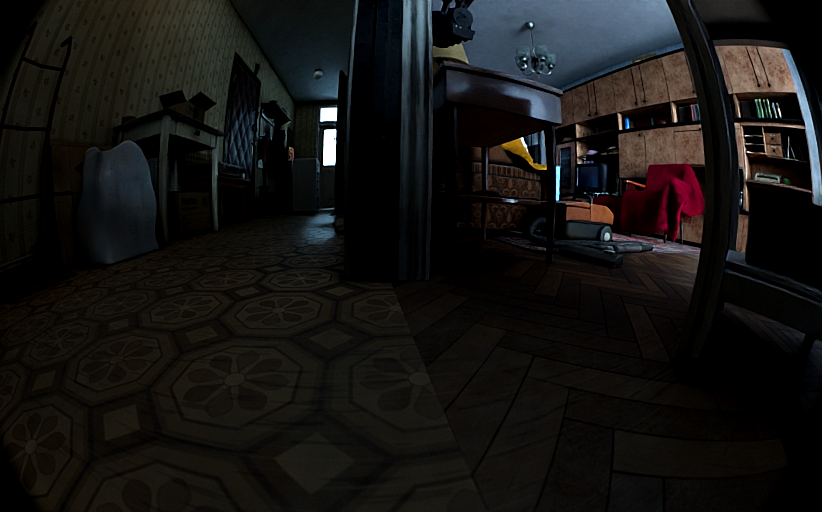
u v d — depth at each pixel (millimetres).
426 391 250
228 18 1775
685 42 133
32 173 321
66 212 546
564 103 3513
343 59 3638
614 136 2805
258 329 358
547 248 818
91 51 425
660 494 82
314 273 670
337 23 2591
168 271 632
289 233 1509
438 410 222
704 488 58
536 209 1448
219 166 1769
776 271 103
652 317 375
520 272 713
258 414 198
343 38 2987
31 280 349
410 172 580
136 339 267
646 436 142
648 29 1469
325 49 3252
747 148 913
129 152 730
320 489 135
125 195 718
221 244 1123
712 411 125
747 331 225
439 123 881
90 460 70
